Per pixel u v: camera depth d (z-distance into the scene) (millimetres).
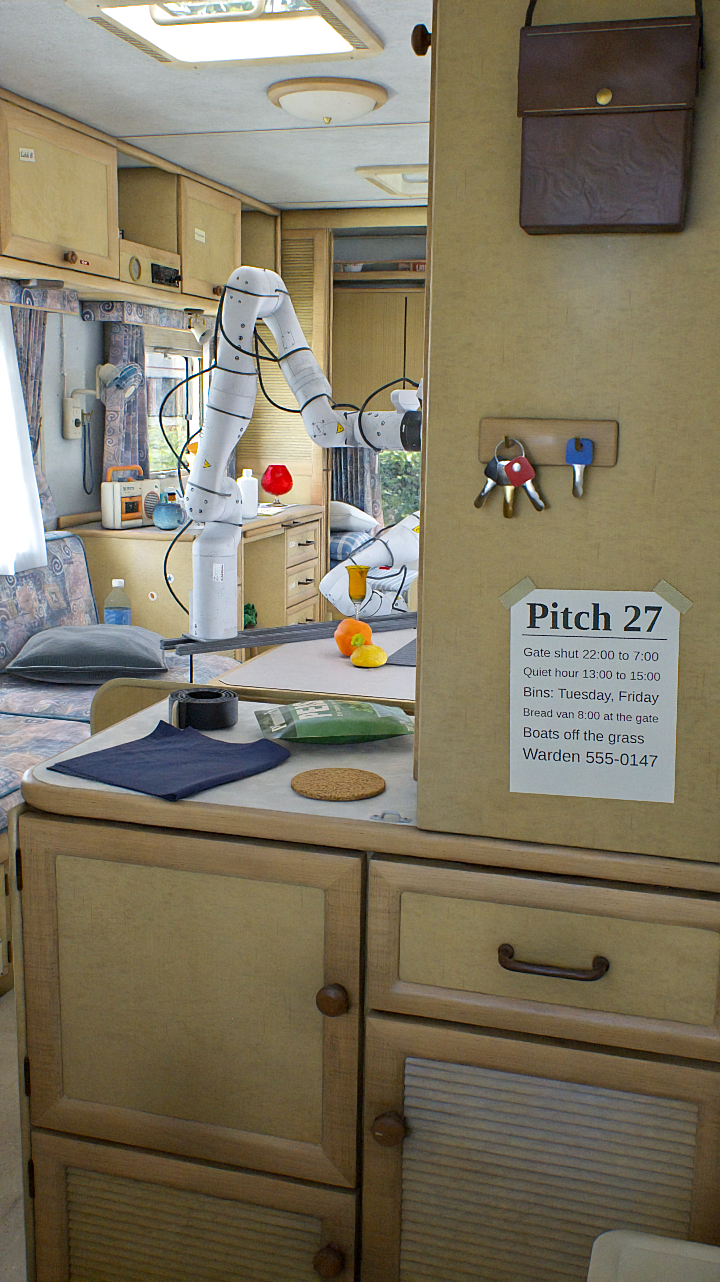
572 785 1133
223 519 2556
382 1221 1276
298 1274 1328
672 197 975
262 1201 1314
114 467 3961
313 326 4941
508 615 1123
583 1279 1235
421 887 1199
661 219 982
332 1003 1217
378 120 3308
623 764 1117
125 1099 1350
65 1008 1350
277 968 1267
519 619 1120
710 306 1028
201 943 1287
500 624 1126
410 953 1222
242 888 1262
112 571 3949
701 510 1059
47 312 3623
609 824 1131
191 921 1286
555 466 1087
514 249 1064
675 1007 1156
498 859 1167
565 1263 1239
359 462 5673
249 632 2687
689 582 1072
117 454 4184
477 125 1054
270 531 4477
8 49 2687
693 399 1045
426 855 1189
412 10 2377
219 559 2535
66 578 3663
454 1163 1251
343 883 1220
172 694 1565
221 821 1243
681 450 1055
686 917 1129
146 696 1762
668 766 1105
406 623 2862
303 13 2624
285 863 1234
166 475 4698
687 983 1148
